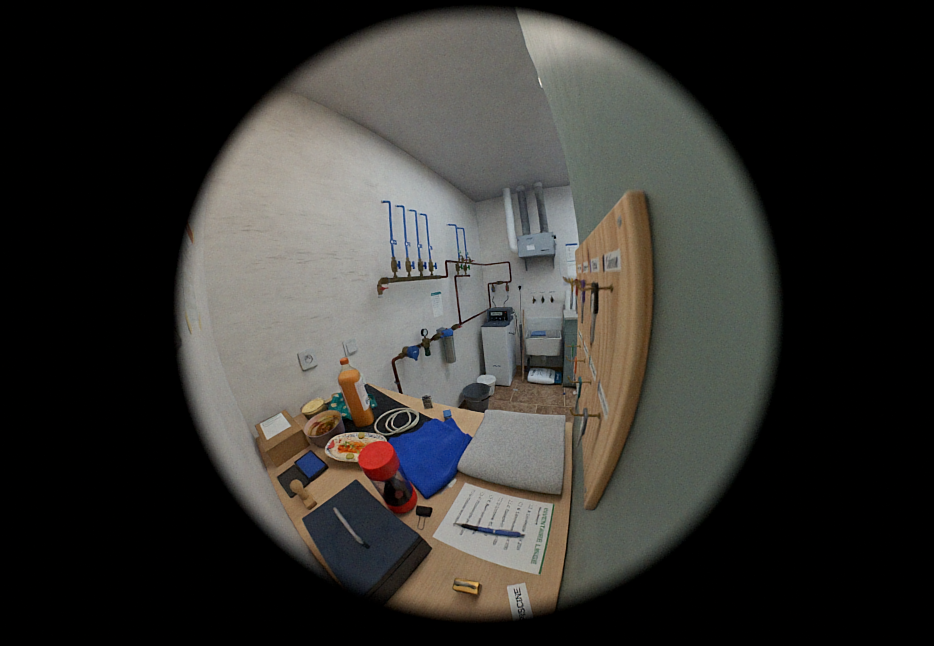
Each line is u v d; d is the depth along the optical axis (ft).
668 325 0.244
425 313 4.861
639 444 0.288
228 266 1.094
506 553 0.597
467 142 3.859
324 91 1.367
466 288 7.139
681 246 0.188
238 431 0.703
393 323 3.828
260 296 1.516
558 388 6.890
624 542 0.178
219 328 1.012
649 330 0.307
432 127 3.130
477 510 0.910
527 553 0.578
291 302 1.931
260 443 1.134
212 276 0.916
